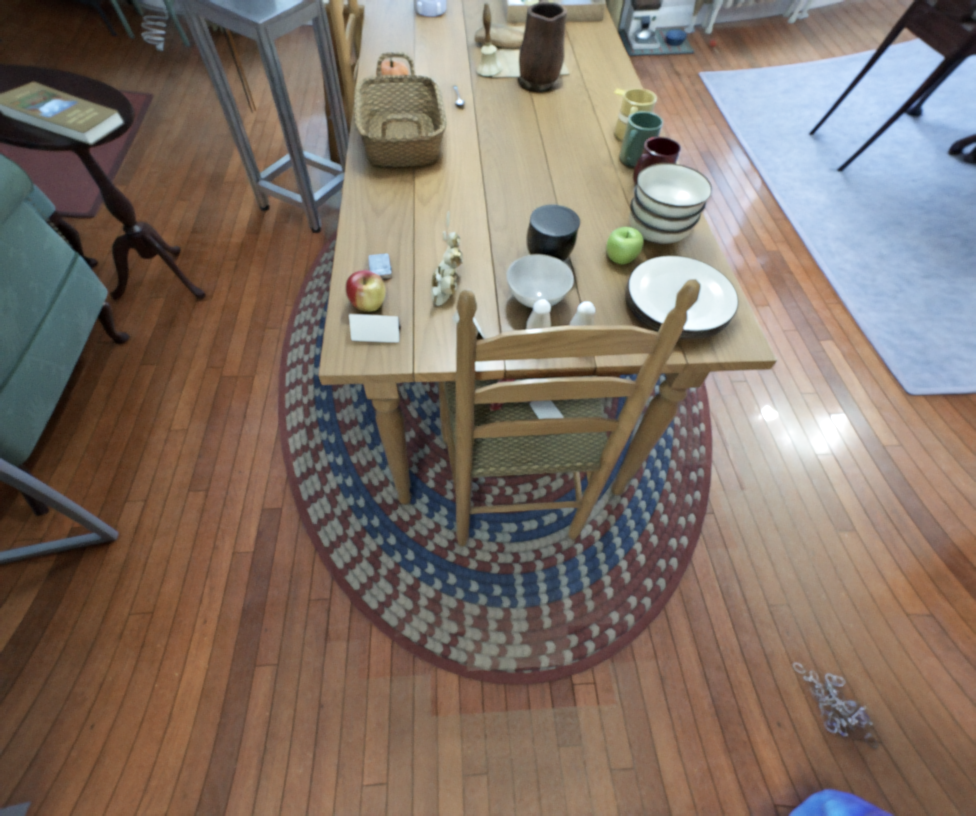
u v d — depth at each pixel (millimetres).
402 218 1200
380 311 1030
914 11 2540
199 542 1518
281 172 2389
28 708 1305
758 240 2382
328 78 2052
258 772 1223
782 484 1681
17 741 1275
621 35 3560
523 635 1393
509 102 1516
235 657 1352
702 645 1400
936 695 1377
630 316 1041
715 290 1045
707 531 1582
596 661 1364
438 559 1500
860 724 1325
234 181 2525
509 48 1701
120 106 1653
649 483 1660
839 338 2050
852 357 1995
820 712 1330
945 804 1273
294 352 1926
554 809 1199
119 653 1356
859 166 2703
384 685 1324
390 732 1268
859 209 2506
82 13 3287
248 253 2237
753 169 2707
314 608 1423
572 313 1042
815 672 1378
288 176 2565
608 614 1430
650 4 3411
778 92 3135
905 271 2261
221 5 1739
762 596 1479
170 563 1483
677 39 3438
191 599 1429
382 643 1378
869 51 3333
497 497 1615
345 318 1016
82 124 1527
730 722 1305
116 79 2971
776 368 1955
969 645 1446
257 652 1360
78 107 1570
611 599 1453
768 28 3603
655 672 1360
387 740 1259
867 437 1792
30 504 1517
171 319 2008
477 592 1451
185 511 1571
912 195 2556
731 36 3562
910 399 1889
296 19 1813
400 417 1216
